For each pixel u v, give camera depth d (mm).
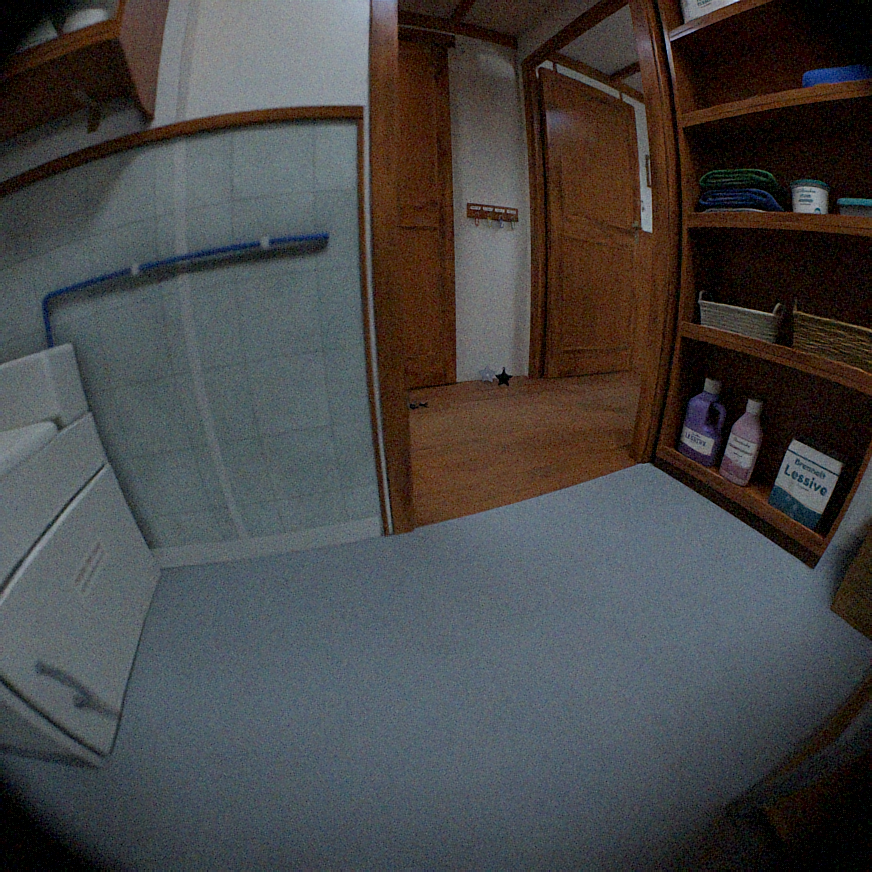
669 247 811
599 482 1003
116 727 290
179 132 374
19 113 183
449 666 499
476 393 1828
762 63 386
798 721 245
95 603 371
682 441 984
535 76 1343
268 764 315
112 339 472
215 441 616
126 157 357
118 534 502
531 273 1856
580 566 696
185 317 516
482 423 1459
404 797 293
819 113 292
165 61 301
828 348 468
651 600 574
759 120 434
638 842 191
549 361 2011
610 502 904
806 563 530
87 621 335
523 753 345
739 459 779
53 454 364
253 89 394
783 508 638
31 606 233
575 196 1679
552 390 1861
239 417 619
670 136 666
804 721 239
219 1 275
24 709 157
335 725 391
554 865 190
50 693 202
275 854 197
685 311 847
